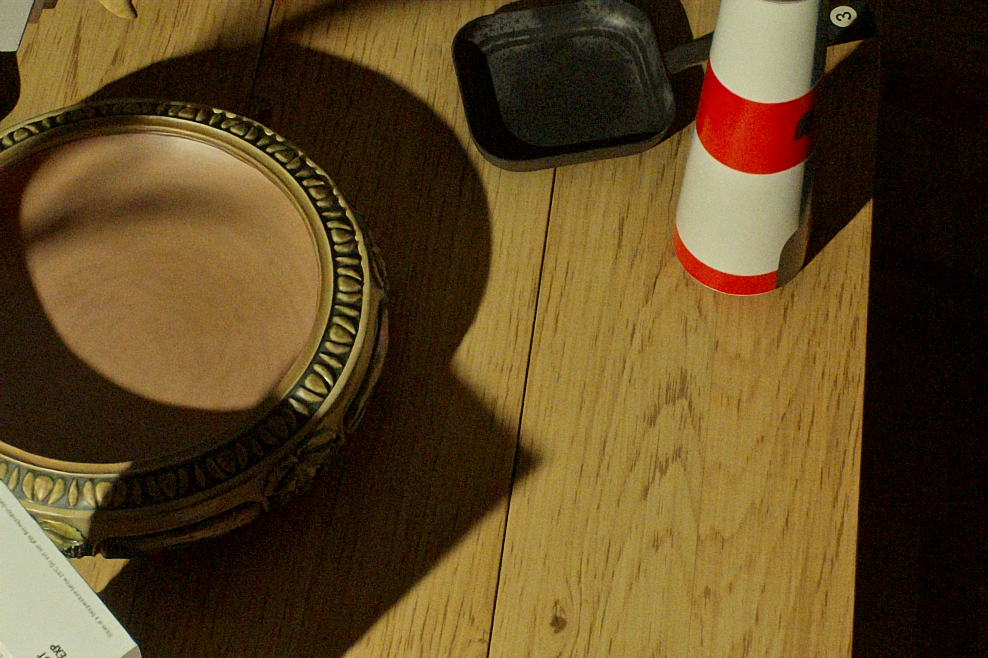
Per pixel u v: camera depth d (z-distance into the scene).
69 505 0.895
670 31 1.097
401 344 1.003
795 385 0.989
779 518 0.955
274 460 0.907
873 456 1.812
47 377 0.981
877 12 1.102
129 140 1.027
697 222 0.989
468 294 1.017
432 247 1.030
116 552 0.904
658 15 1.102
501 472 0.968
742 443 0.974
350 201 0.993
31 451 0.961
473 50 1.085
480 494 0.962
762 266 0.997
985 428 1.825
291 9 1.107
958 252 1.917
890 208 1.942
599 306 1.012
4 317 0.997
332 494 0.963
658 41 1.094
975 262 1.912
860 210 1.039
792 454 0.971
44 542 0.782
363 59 1.090
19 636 0.763
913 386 1.847
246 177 1.022
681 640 0.925
